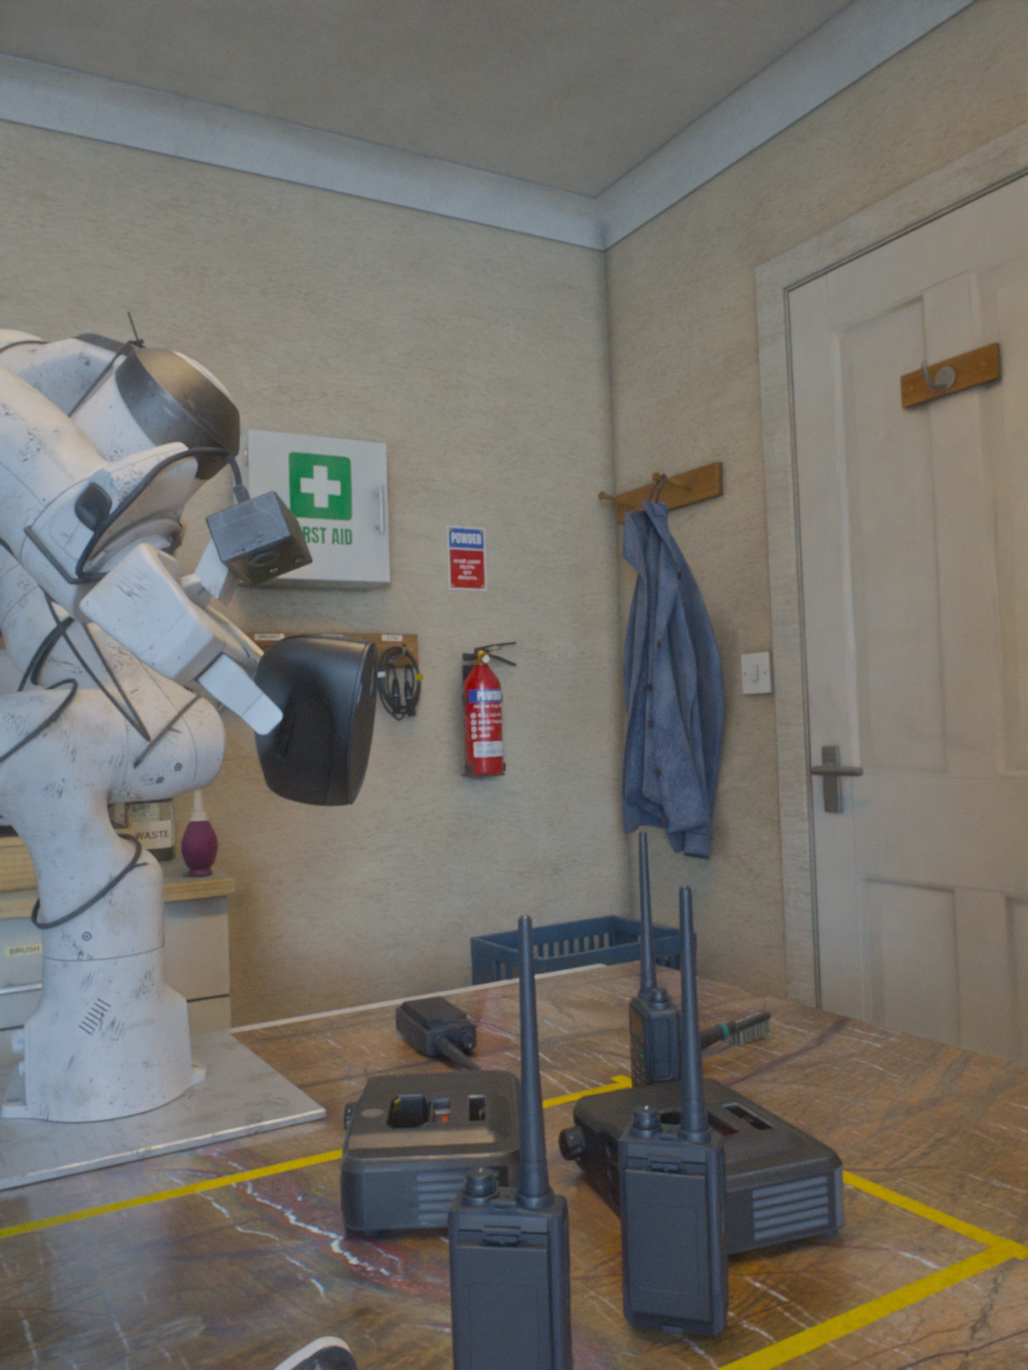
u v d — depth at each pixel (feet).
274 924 7.464
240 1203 2.641
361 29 6.518
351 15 6.383
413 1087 2.918
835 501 6.978
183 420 2.429
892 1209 2.483
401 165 8.072
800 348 7.227
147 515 2.154
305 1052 3.868
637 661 7.853
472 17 6.444
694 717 7.790
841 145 6.885
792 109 7.213
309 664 2.049
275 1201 2.647
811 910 7.167
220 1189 2.726
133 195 7.236
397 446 8.119
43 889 3.270
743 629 7.742
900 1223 2.413
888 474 6.621
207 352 7.436
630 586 8.910
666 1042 2.933
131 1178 2.808
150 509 2.132
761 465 7.563
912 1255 2.268
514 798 8.464
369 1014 4.353
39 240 6.923
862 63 6.690
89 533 2.081
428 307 8.310
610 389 9.123
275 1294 2.205
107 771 3.261
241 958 7.337
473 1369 1.728
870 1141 2.884
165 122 7.279
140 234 7.247
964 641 6.151
